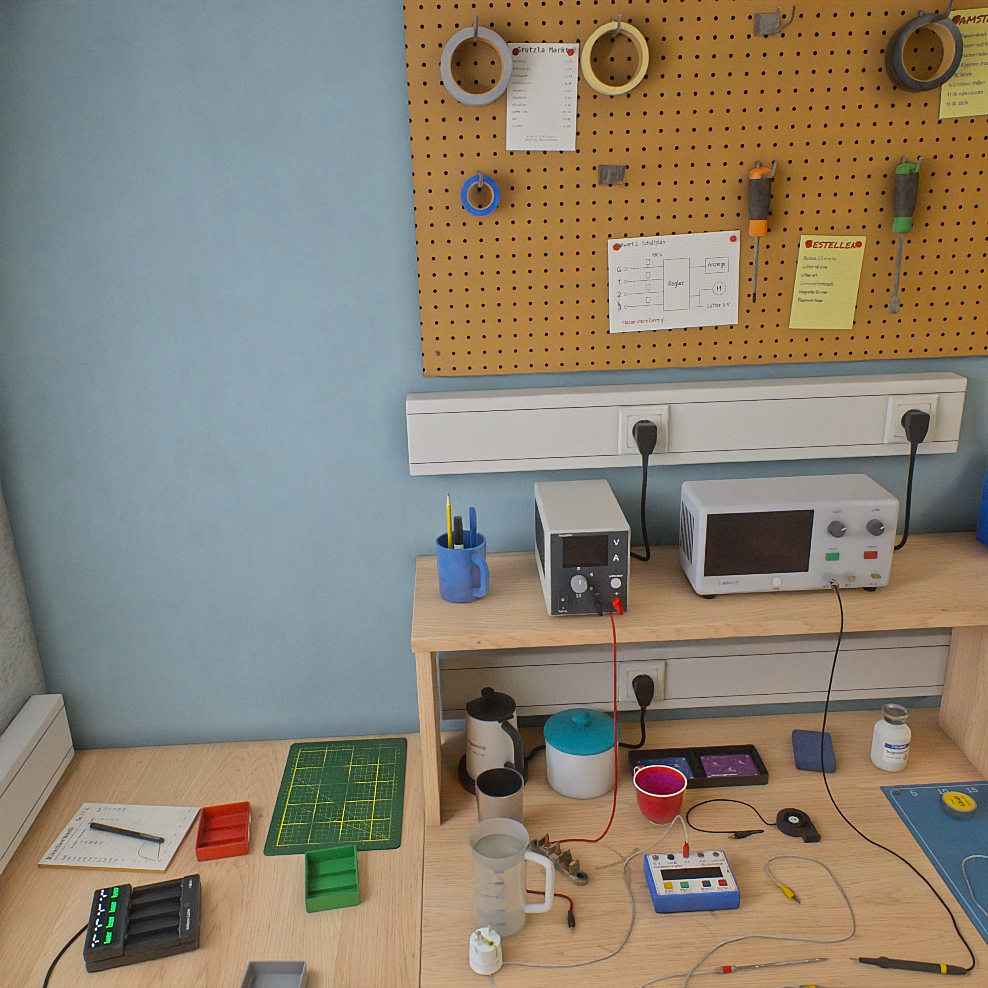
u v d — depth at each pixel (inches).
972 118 56.53
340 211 57.68
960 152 57.17
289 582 66.07
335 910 54.30
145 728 69.64
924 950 50.37
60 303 58.85
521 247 58.00
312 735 70.46
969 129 56.74
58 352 59.89
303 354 60.60
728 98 55.56
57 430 61.63
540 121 55.47
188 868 57.88
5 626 62.43
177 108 55.31
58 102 54.93
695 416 60.86
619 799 62.76
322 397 61.62
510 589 60.32
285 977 49.84
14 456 62.11
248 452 62.69
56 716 64.53
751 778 63.40
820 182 57.43
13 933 53.41
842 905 53.50
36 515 63.58
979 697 63.81
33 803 60.65
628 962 50.22
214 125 55.71
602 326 59.90
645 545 62.42
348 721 70.17
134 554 64.85
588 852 58.14
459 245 57.80
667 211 57.63
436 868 57.24
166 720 69.48
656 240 58.11
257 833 60.69
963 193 58.02
